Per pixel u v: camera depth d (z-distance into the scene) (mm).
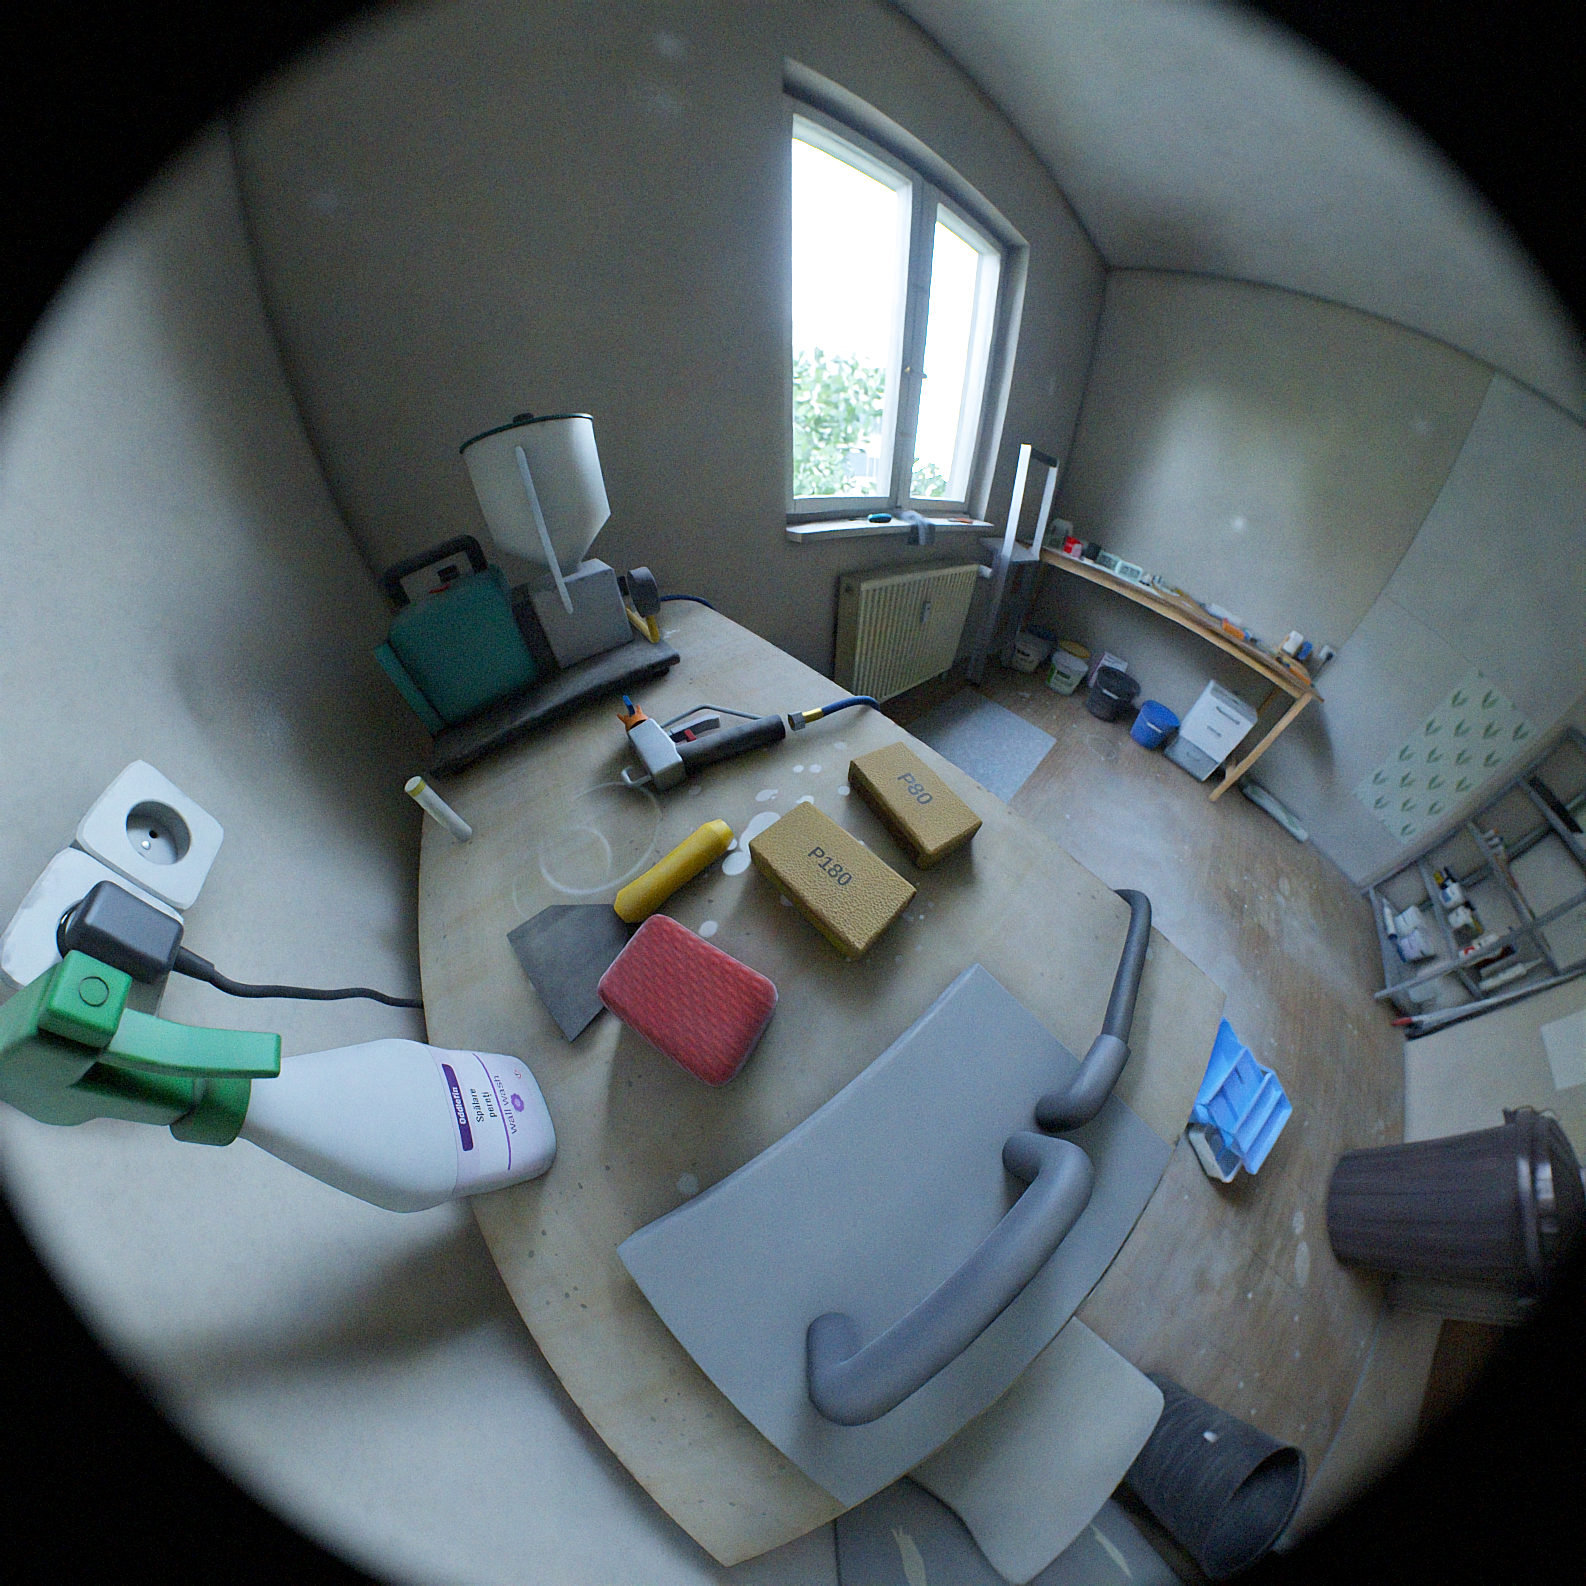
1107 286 614
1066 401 1113
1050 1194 82
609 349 372
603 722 415
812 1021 209
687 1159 148
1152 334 658
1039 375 922
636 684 473
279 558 144
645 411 499
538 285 219
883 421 880
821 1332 67
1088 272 548
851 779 339
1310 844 1113
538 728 411
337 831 200
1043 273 533
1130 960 183
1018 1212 82
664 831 308
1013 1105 147
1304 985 664
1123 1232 83
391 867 264
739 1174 133
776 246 329
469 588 291
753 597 988
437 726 349
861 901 237
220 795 82
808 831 275
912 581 1182
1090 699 1805
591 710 434
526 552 336
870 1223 111
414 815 347
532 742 392
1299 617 866
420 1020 202
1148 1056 168
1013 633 1909
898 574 1125
